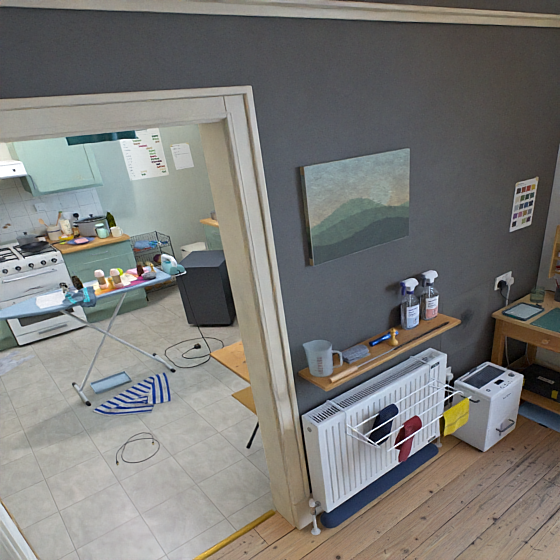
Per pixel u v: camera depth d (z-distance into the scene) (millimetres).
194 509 2336
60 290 3190
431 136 1843
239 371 2257
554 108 2319
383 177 1727
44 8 980
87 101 1062
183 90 1182
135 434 2920
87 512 2370
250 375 1867
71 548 2178
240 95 1289
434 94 1772
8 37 961
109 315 4642
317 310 1789
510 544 2027
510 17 1860
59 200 4472
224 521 2255
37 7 968
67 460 2744
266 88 1347
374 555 2028
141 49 1117
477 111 1963
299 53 1372
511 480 2356
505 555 1982
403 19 1547
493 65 1923
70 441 2904
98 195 4676
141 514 2332
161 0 1095
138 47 1112
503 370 2537
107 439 2895
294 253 1623
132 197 4885
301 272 1673
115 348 4023
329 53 1434
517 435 2653
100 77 1085
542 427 2698
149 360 3782
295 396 1840
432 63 1711
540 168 2436
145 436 2894
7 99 975
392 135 1713
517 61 2011
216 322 4212
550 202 2627
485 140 2065
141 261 5183
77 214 4562
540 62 2115
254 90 1327
